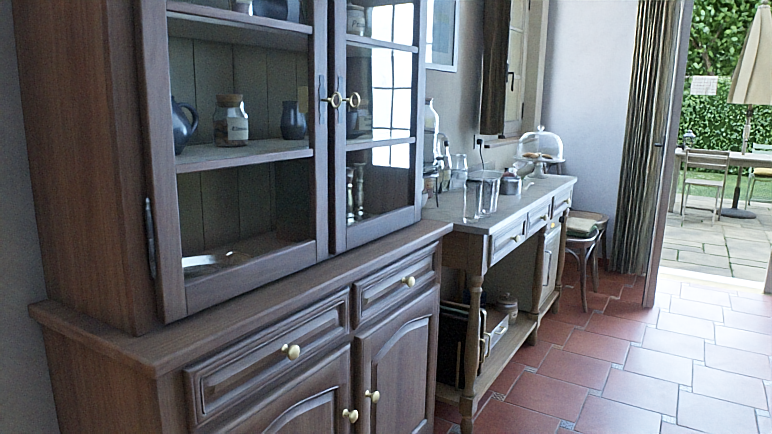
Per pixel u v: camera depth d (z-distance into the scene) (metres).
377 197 1.805
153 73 0.809
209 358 0.910
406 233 1.591
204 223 1.344
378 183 1.792
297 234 1.440
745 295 3.526
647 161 3.646
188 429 0.896
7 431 0.998
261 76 1.447
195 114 1.079
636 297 3.473
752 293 3.564
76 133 0.852
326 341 1.213
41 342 1.041
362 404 1.385
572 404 2.224
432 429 1.910
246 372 0.993
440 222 1.740
